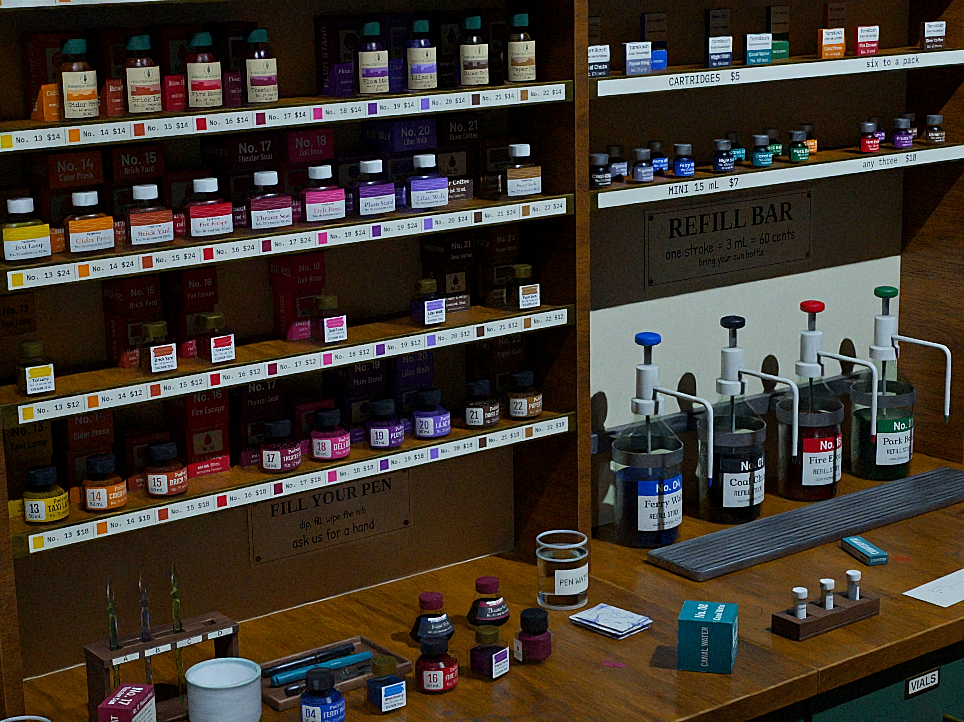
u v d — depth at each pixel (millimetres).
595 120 2628
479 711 2125
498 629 2214
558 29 2414
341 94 2298
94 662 2060
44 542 2064
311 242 2207
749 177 2631
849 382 3009
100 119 2085
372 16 2338
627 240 2705
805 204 2915
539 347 2553
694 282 2802
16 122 2071
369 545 2519
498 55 2433
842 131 2941
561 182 2458
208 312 2239
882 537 2692
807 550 2644
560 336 2511
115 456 2228
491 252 2476
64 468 2164
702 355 2840
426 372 2440
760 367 2923
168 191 2183
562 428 2500
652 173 2560
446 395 2553
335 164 2317
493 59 2429
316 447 2311
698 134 2753
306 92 2333
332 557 2485
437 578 2561
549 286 2514
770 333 2923
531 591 2504
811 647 2292
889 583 2506
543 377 2557
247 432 2296
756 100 2814
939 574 2536
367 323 2410
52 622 2248
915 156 2839
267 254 2173
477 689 2187
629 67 2526
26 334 2162
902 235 3069
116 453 2224
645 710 2119
